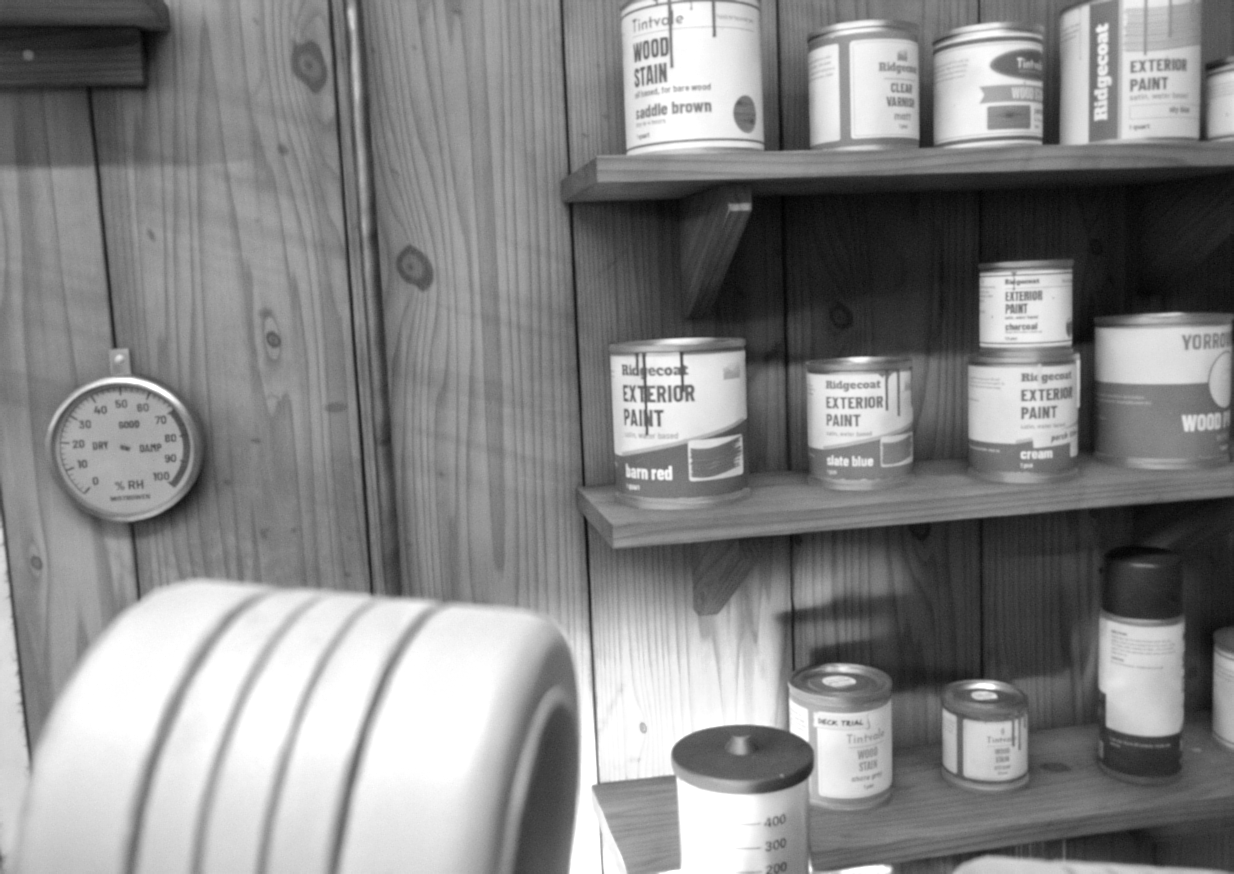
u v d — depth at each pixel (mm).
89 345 912
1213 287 1090
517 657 228
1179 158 882
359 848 203
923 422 1051
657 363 865
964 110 919
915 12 1006
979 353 954
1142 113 911
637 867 880
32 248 897
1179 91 911
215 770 213
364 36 895
